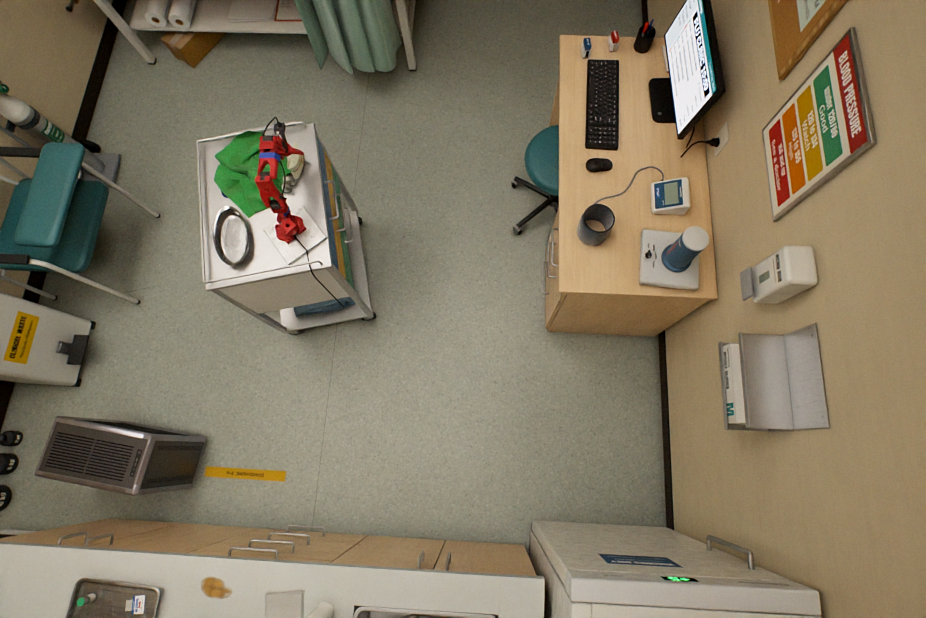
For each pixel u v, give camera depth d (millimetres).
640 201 2153
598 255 2091
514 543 2479
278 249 1936
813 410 1401
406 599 1618
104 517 2543
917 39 1109
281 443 2627
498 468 2575
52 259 2423
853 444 1248
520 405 2658
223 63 3279
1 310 2266
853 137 1275
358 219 2889
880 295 1183
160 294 2859
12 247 2443
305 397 2689
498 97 3169
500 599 1613
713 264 2071
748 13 1883
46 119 2653
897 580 1097
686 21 2064
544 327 2768
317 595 1625
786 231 1580
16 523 2543
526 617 1598
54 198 2232
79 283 2886
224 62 3280
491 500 2534
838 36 1371
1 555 1674
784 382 1522
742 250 1858
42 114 2836
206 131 3142
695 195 2156
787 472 1516
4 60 2604
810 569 1388
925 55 1086
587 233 2008
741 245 1867
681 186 2078
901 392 1110
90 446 2189
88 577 1651
